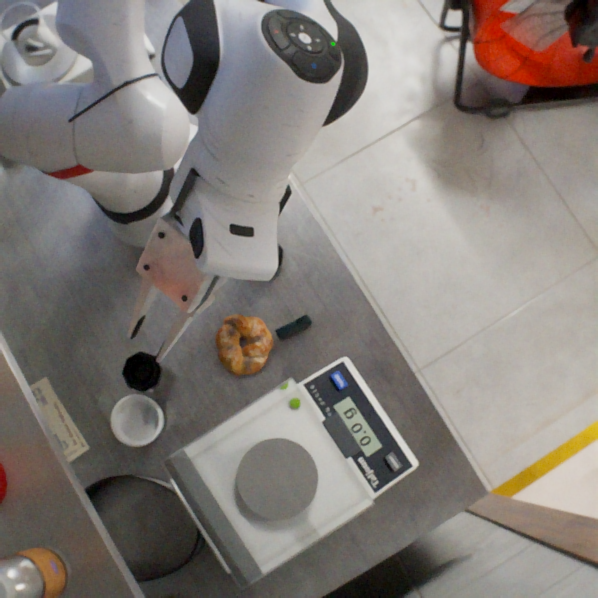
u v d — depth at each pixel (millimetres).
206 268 635
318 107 600
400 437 1233
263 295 1299
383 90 2310
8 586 676
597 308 2168
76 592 812
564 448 2103
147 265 733
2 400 852
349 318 1286
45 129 958
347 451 1072
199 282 714
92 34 939
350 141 2287
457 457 1238
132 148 960
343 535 1225
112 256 1322
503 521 1356
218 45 620
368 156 2276
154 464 1258
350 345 1278
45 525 826
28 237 1336
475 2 1831
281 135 604
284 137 606
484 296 2189
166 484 1223
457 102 2192
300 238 1313
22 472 837
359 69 701
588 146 2252
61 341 1301
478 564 1192
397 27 2346
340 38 695
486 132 2273
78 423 1276
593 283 2181
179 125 973
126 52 955
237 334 1264
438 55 2323
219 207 650
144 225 1250
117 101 946
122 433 1251
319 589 1212
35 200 1347
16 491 834
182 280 722
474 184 2247
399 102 2301
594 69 2171
